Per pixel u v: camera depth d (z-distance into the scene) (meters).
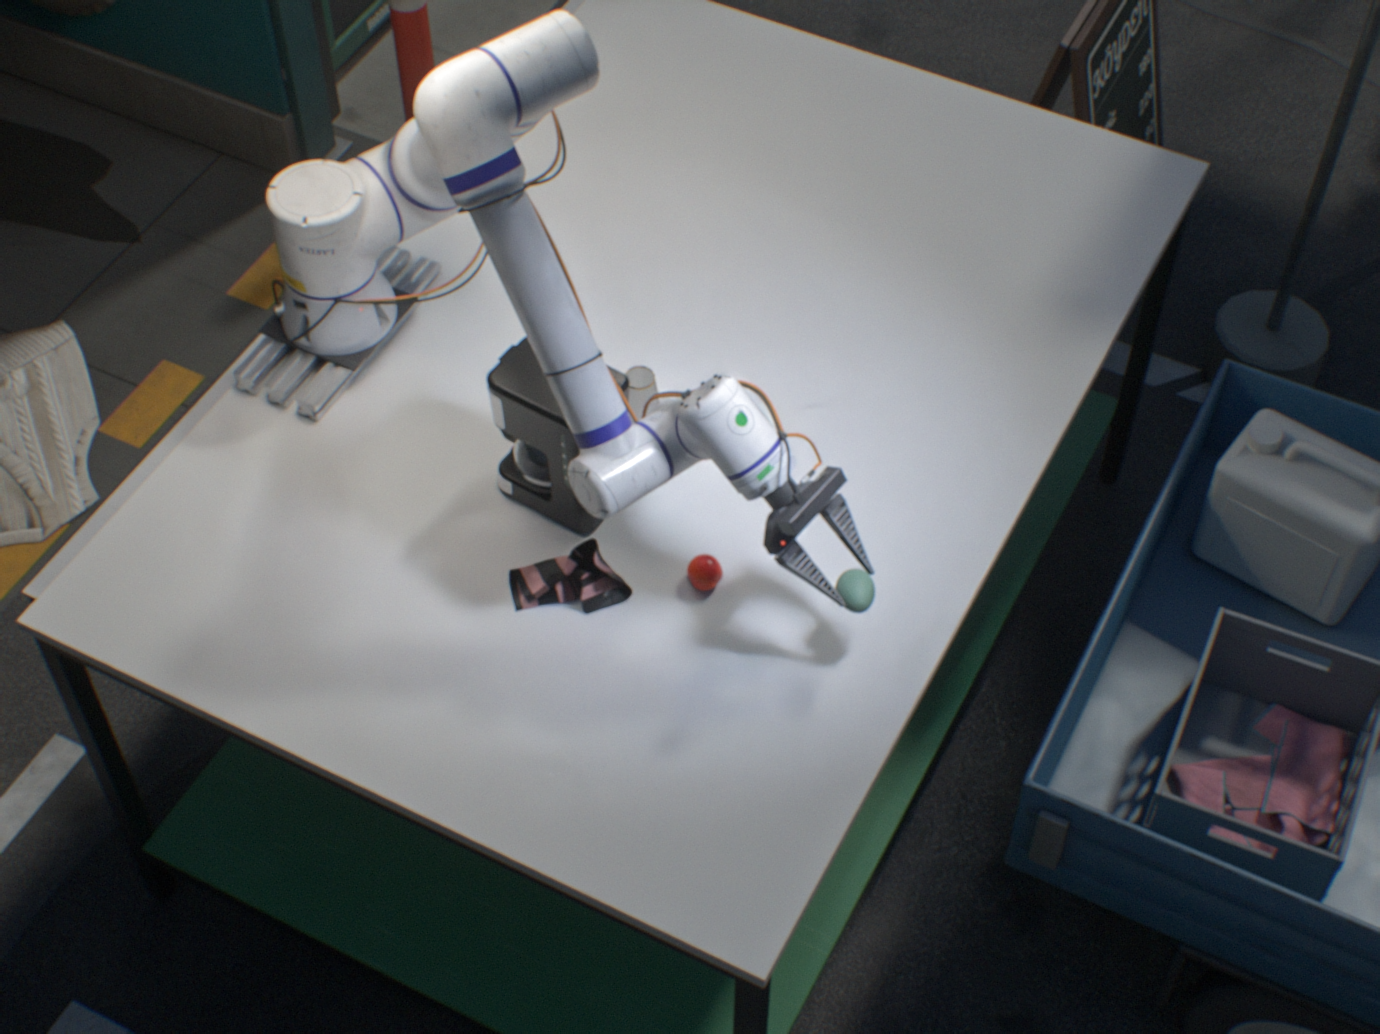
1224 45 5.441
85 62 5.127
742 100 3.862
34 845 3.855
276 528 3.184
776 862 2.808
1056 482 4.149
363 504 3.216
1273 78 5.353
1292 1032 3.314
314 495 3.227
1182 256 4.915
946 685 3.825
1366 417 3.609
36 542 4.325
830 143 3.784
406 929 3.492
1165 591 3.636
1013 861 3.278
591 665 3.019
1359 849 3.301
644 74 3.911
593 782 2.889
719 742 2.933
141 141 5.165
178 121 5.121
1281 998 3.227
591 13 4.033
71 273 4.854
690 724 2.953
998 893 3.801
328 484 3.242
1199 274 4.875
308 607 3.085
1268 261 4.905
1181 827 3.152
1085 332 3.471
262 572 3.127
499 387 3.019
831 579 3.125
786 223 3.642
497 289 3.530
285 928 3.530
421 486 3.241
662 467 2.880
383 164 3.243
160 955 3.710
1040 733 4.031
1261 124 5.233
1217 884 3.045
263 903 3.523
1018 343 3.453
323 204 3.182
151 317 4.761
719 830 2.840
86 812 3.902
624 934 3.488
